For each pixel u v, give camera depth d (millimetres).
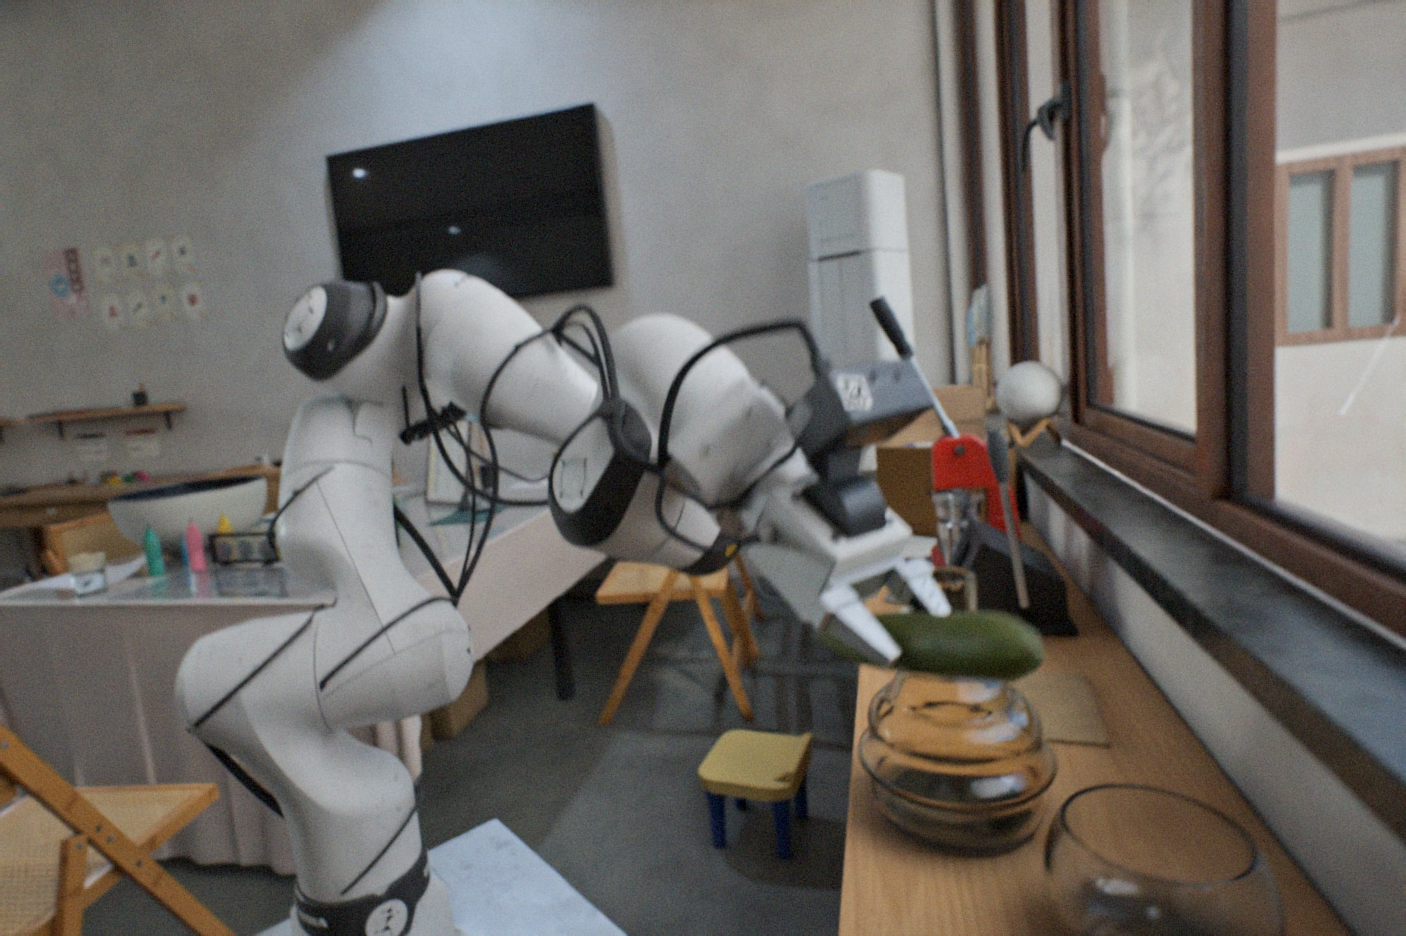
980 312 2602
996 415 2398
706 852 1951
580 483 546
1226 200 905
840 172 3531
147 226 4642
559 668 2914
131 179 4626
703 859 1925
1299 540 764
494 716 2846
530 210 3896
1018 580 1105
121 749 2068
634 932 1701
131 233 4682
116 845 1337
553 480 567
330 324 747
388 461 832
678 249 3784
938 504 1443
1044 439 1825
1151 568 851
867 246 3118
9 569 5372
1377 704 527
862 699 985
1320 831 596
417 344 724
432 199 4035
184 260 4602
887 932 596
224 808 2002
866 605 1330
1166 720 863
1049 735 847
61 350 4965
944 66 3310
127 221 4678
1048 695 938
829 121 3514
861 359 3207
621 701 2871
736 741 2086
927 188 3441
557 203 3852
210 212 4505
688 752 2454
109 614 2011
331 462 773
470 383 692
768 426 462
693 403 515
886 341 3153
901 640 412
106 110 4605
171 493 2710
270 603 1855
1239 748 728
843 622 419
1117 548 977
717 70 3616
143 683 2017
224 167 4435
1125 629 1073
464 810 2246
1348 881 563
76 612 2043
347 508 753
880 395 409
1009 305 2410
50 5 4606
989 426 2186
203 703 656
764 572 479
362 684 673
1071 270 1637
